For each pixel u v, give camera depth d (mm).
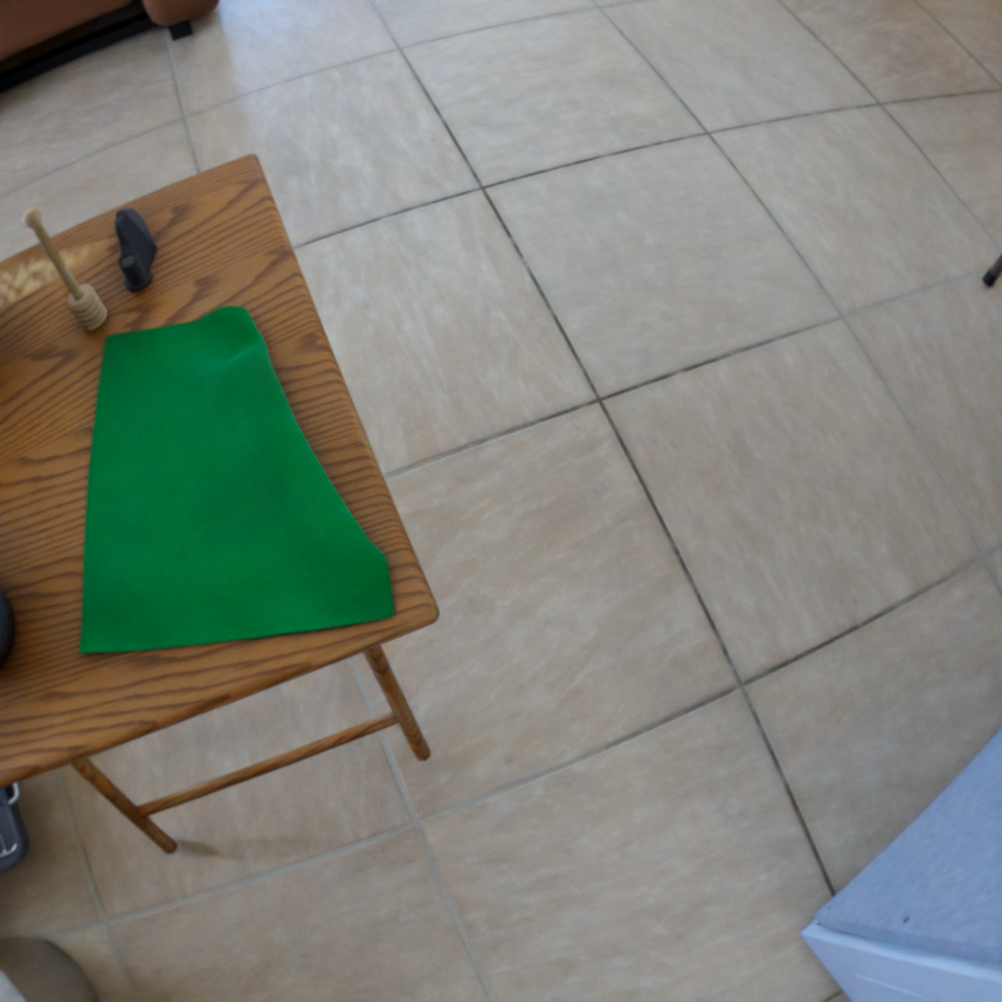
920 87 1543
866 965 757
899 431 1215
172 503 449
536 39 1543
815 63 1548
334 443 465
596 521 1157
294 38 1553
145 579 433
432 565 1133
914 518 1161
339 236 1338
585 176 1391
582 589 1122
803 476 1184
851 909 821
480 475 1181
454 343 1260
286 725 1052
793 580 1127
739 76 1515
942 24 1661
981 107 1535
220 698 414
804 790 1021
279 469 448
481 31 1553
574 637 1098
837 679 1075
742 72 1521
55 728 403
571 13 1583
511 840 1002
